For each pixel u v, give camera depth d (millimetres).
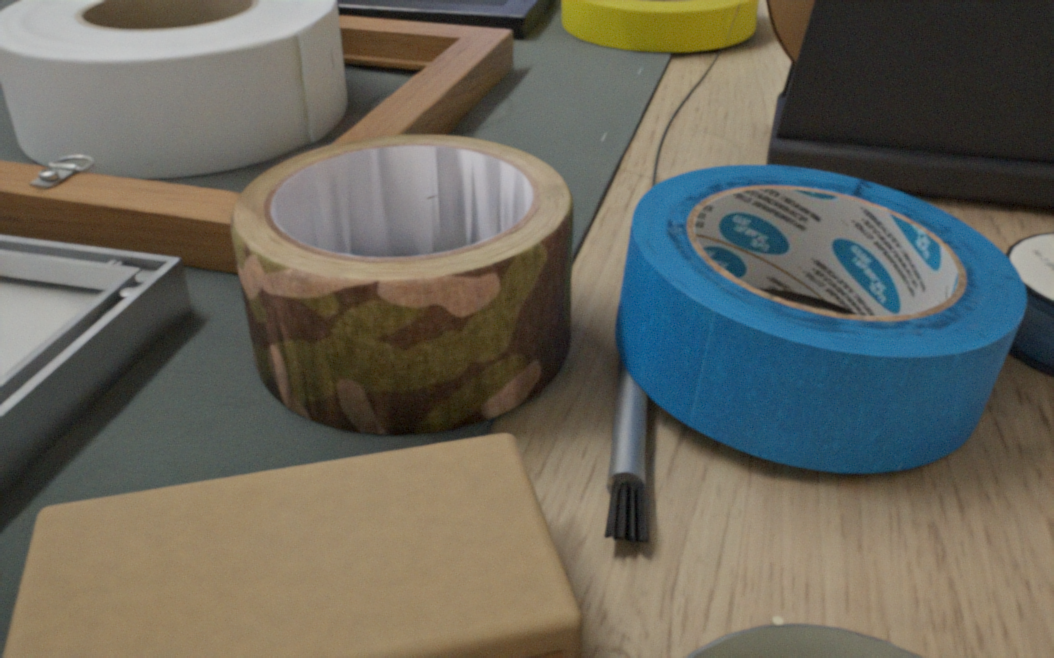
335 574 204
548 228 280
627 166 449
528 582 202
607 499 263
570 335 317
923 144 410
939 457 274
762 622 228
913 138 410
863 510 259
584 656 220
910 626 227
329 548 211
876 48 395
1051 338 308
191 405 294
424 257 265
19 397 264
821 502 262
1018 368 314
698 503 262
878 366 247
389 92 525
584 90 526
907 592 236
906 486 267
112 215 362
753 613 231
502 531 215
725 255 332
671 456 278
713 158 456
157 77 408
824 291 341
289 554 209
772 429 262
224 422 287
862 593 236
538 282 278
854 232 326
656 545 249
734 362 258
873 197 325
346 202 333
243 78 423
